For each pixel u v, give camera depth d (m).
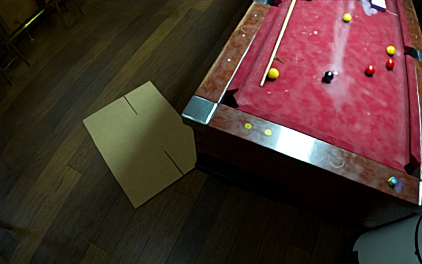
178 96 2.108
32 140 1.870
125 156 1.814
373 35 1.386
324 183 1.051
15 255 1.398
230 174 1.412
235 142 1.004
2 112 2.013
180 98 2.098
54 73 2.251
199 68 2.275
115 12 2.747
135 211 1.617
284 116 1.062
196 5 2.802
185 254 1.485
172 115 2.003
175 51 2.389
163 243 1.516
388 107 1.101
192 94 2.121
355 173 0.886
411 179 0.868
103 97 2.098
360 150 0.937
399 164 0.905
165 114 2.007
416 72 1.180
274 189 1.378
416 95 1.096
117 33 2.541
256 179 1.404
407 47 1.308
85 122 1.954
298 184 1.163
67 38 2.522
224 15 2.703
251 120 1.000
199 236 1.545
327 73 1.136
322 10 1.490
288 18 1.404
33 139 1.875
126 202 1.646
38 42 2.509
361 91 1.146
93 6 2.834
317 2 1.538
